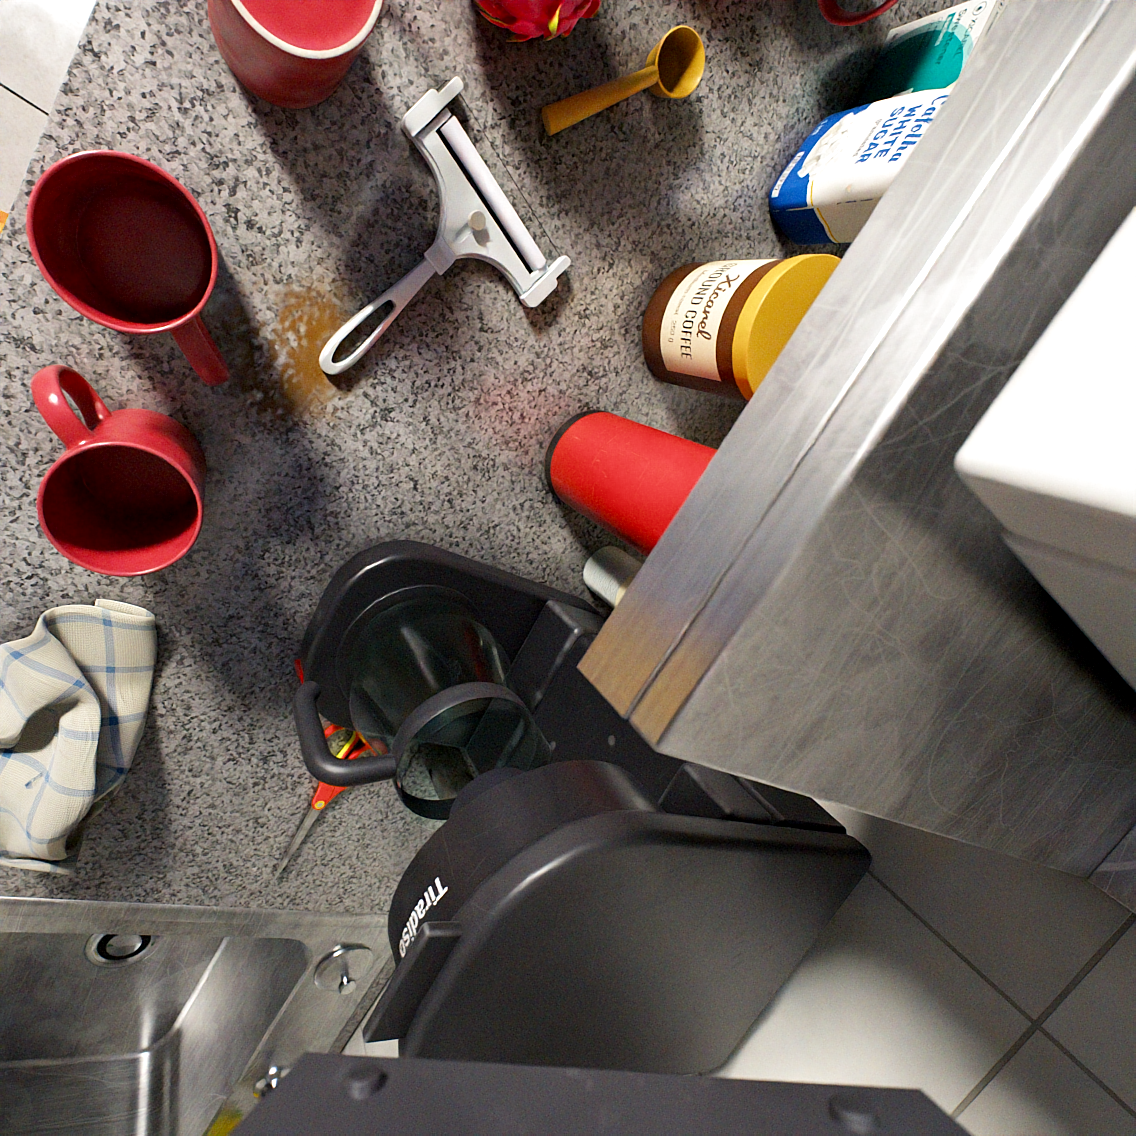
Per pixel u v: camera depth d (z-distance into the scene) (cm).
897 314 12.2
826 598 12.9
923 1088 34.0
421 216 41.8
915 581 14.0
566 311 48.7
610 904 24.8
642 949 27.4
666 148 46.7
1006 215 11.1
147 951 78.8
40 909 50.9
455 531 52.7
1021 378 9.8
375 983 72.8
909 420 11.7
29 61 94.1
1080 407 9.0
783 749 14.7
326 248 40.3
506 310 46.7
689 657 13.0
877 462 11.8
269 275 39.7
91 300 32.2
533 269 45.4
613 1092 9.3
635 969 27.9
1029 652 18.0
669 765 38.2
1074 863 29.6
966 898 35.5
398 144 39.6
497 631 53.7
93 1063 82.0
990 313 11.4
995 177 11.6
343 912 65.9
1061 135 10.9
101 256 35.6
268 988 71.6
